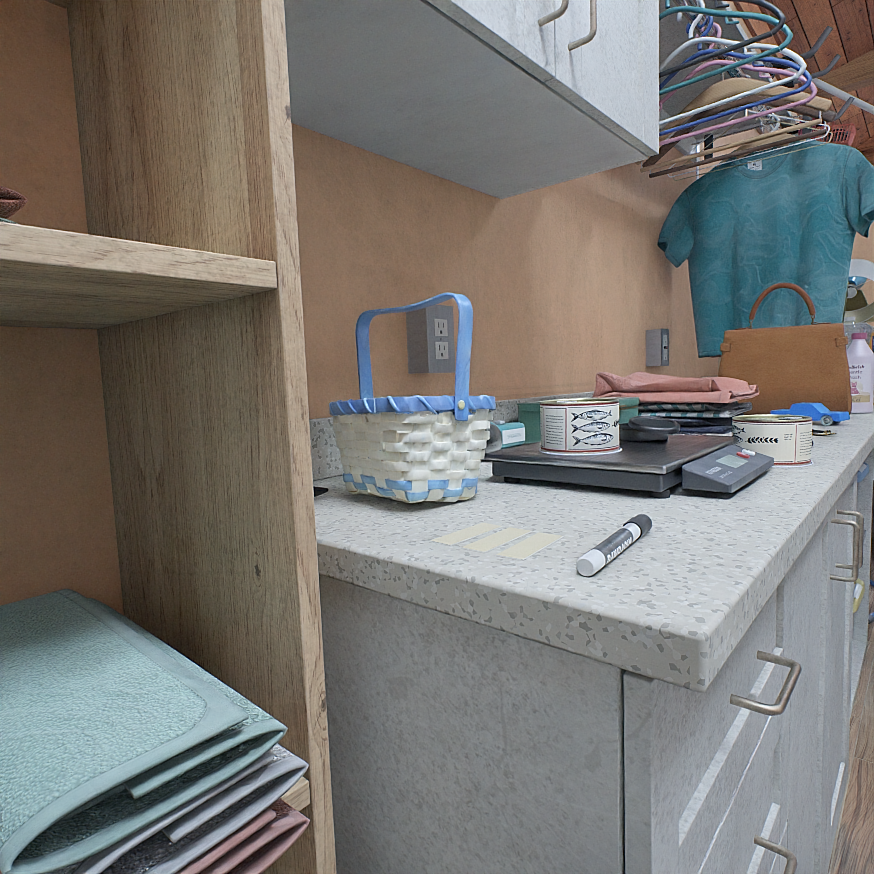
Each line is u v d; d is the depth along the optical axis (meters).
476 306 1.155
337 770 0.554
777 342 1.540
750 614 0.391
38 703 0.363
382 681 0.497
